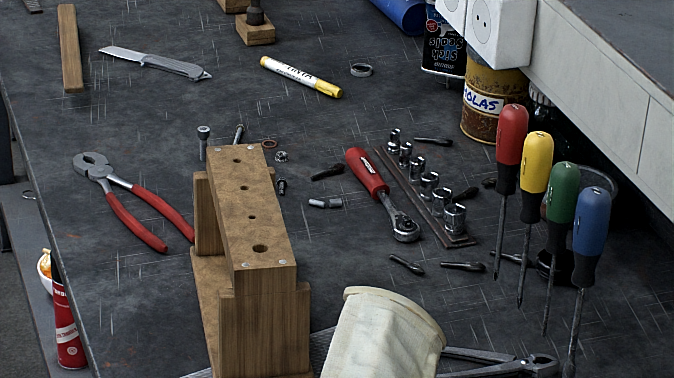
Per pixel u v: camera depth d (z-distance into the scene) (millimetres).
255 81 2023
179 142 1866
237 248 1397
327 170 1804
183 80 2017
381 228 1708
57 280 2509
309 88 2010
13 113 1916
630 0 1514
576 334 1403
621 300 1600
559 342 1530
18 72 2018
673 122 1334
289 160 1837
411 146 1803
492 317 1564
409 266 1629
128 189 1753
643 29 1452
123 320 1534
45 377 2858
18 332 2979
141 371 1462
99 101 1954
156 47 2103
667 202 1365
